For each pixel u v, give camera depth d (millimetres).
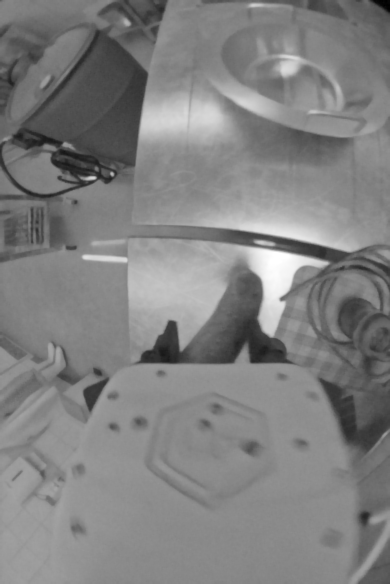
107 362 1816
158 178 304
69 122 430
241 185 269
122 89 404
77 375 2111
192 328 381
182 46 167
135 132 658
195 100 227
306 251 988
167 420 62
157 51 182
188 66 192
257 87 185
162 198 315
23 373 1940
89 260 1487
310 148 207
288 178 239
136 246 361
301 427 53
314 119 139
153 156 291
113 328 1634
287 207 258
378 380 238
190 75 202
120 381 83
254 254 301
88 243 1437
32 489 810
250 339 148
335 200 225
